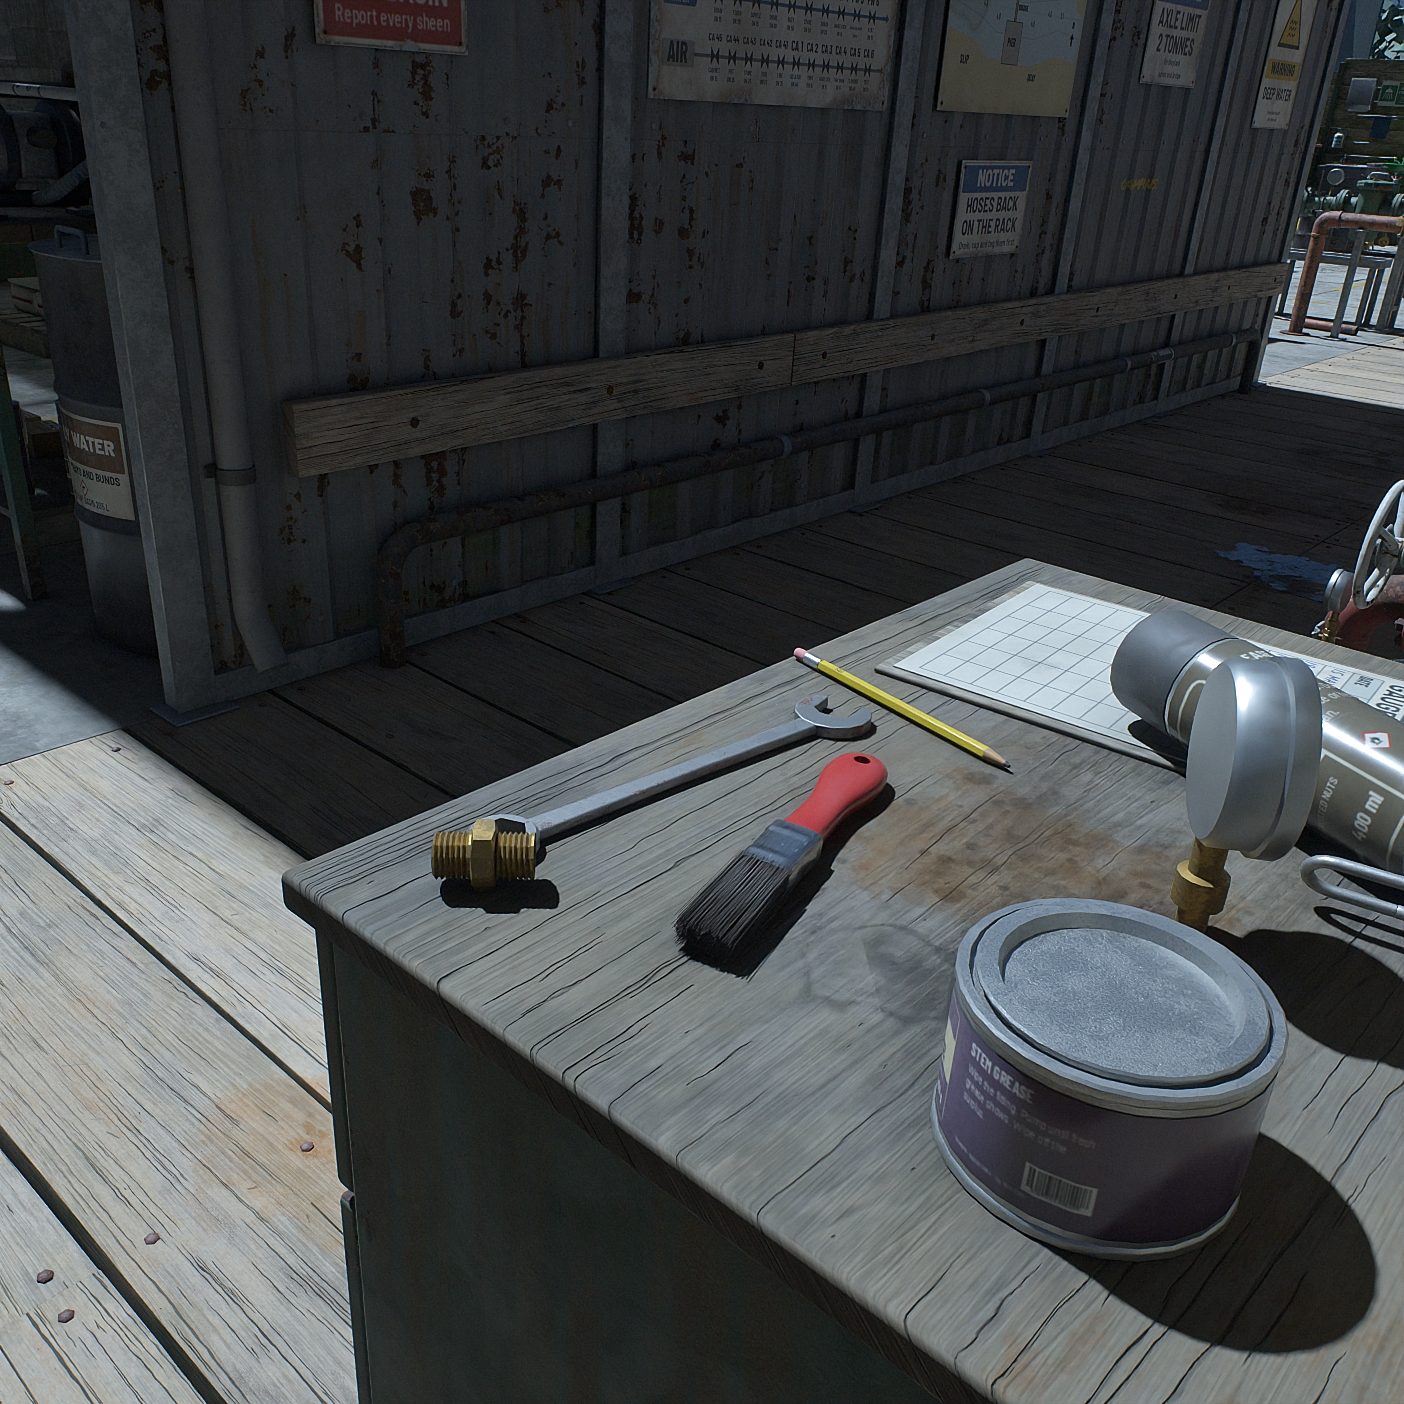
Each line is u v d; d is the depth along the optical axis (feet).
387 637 9.503
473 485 10.038
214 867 7.097
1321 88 20.170
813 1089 1.476
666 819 2.011
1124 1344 1.190
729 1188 1.337
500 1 8.759
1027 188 14.603
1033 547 13.156
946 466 15.299
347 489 9.183
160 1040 5.810
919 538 13.268
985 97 13.375
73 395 8.836
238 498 8.250
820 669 2.555
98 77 7.043
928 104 12.715
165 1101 5.468
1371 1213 1.351
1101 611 2.923
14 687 9.005
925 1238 1.289
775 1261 1.300
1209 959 1.377
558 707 9.165
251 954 6.411
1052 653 2.678
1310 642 2.859
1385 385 22.761
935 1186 1.352
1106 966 1.379
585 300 10.275
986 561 12.686
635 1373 1.590
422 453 9.314
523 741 8.651
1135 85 15.688
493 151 9.130
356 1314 2.184
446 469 9.730
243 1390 4.287
